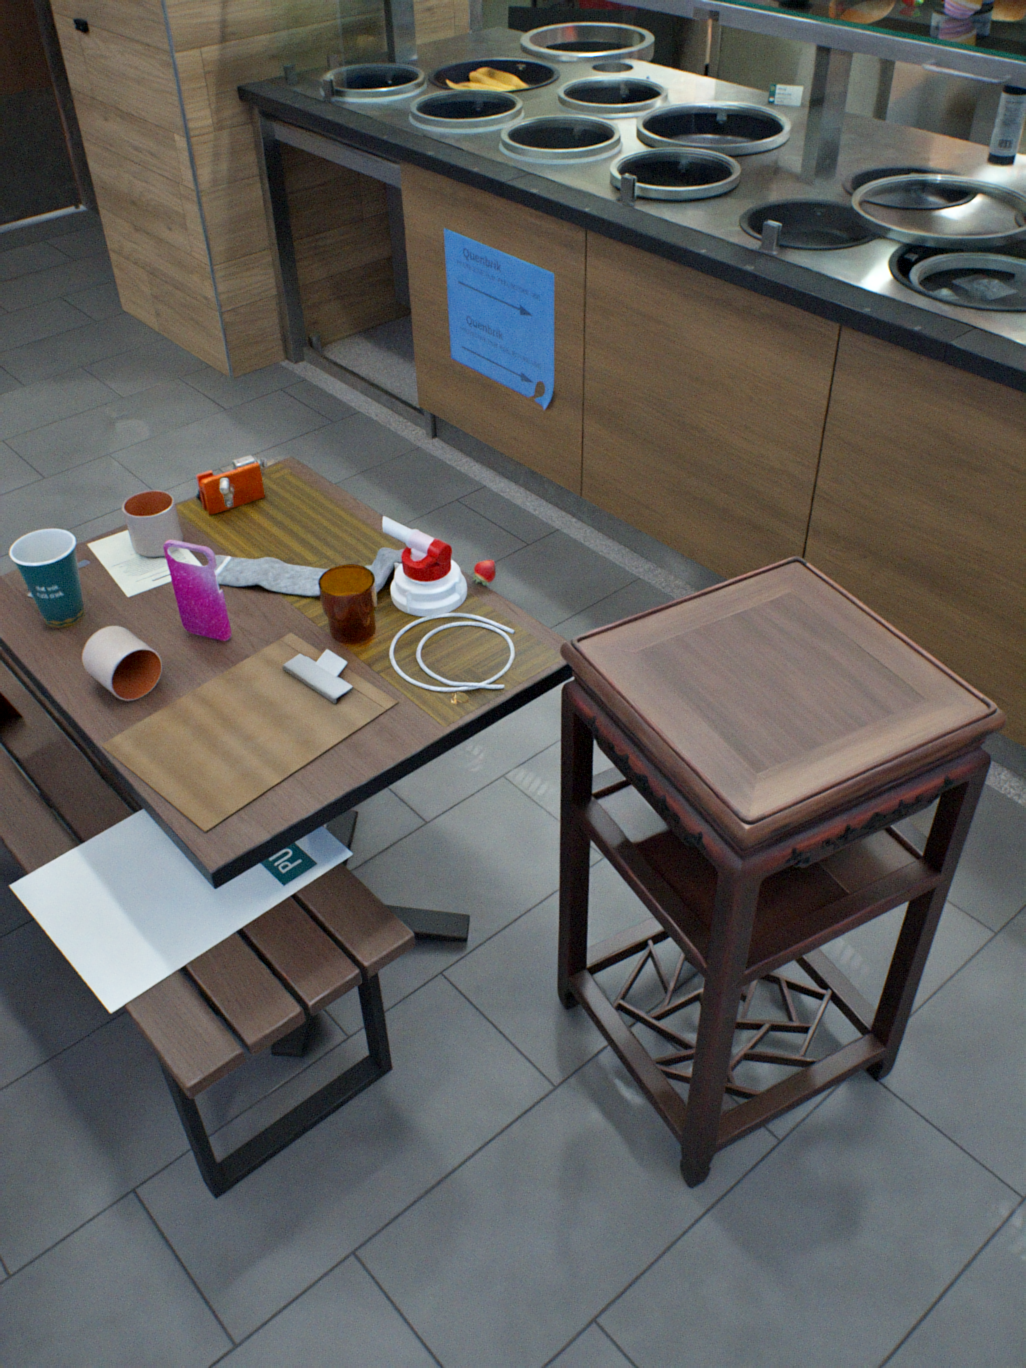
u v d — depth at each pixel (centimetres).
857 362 232.1
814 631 160.4
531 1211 183.8
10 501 344.5
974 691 149.7
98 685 168.9
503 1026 208.8
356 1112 197.1
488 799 250.2
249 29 347.3
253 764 155.6
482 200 295.4
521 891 231.4
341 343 418.5
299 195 383.5
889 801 146.5
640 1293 174.2
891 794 146.7
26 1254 180.6
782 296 235.1
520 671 168.9
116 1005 160.3
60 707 166.6
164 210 382.9
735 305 249.0
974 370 210.4
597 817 173.5
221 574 187.2
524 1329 170.8
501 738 264.2
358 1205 185.2
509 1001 212.6
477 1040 206.8
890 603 252.5
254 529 198.1
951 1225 180.5
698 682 153.1
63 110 503.7
